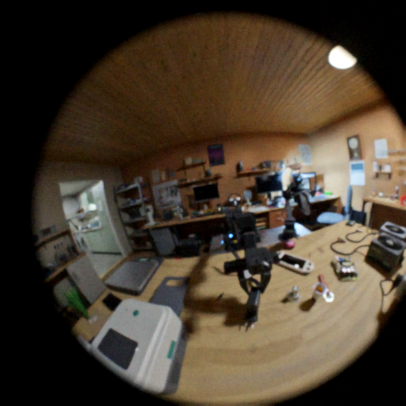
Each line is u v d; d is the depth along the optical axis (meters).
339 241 0.392
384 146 0.495
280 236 0.888
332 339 0.088
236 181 2.376
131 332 0.093
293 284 0.293
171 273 0.443
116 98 0.478
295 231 0.778
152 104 0.810
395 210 0.508
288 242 0.491
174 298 0.257
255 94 0.970
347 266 0.239
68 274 0.444
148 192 2.322
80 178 0.997
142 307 0.156
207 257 0.551
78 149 0.693
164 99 0.808
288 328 0.165
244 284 0.233
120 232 1.991
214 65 0.520
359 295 0.139
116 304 0.224
